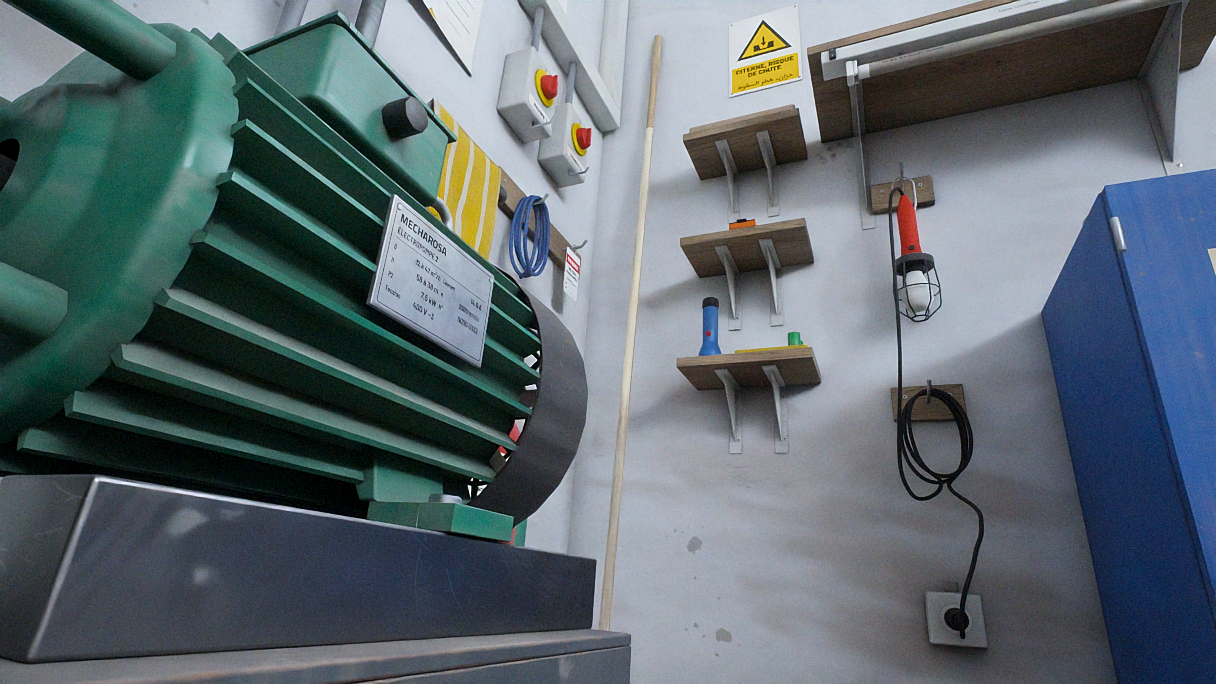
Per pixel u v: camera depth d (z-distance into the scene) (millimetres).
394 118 377
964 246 1339
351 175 302
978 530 1144
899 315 1227
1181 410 736
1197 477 708
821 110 1469
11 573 169
